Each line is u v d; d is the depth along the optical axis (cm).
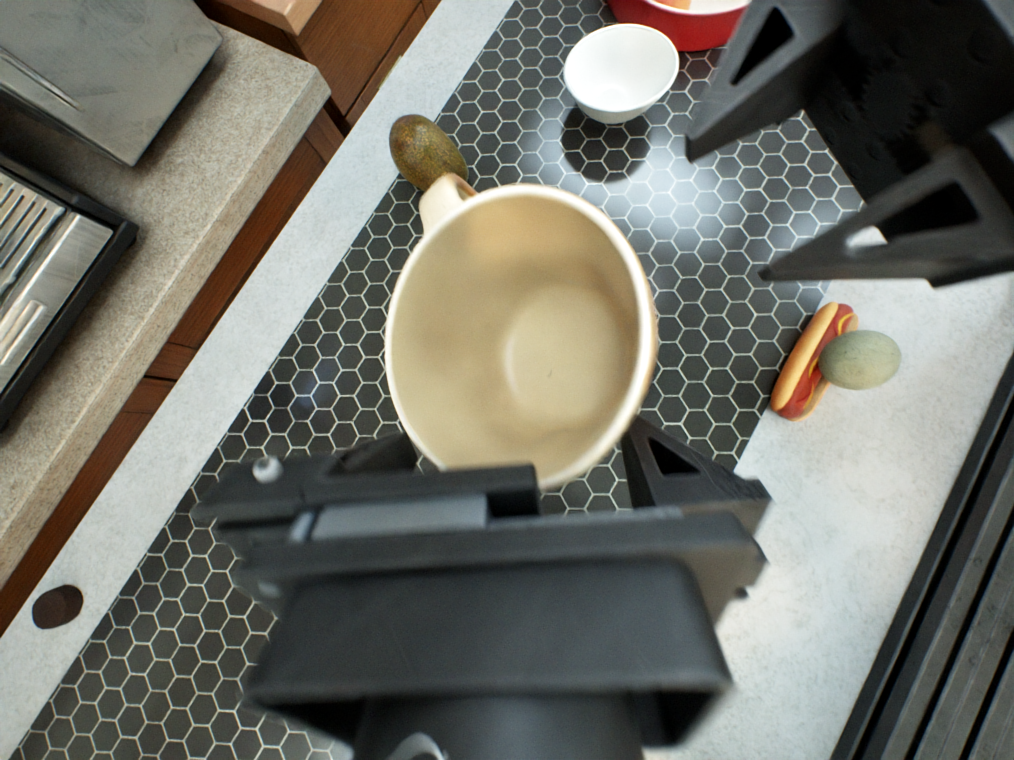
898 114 9.8
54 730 39.3
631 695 6.8
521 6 48.8
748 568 6.7
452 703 5.4
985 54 7.3
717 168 43.8
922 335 39.8
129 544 42.0
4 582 45.1
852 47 10.7
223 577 40.5
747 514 9.9
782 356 40.1
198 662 39.3
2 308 38.0
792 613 36.7
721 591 7.3
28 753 39.1
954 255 8.2
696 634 5.5
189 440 43.3
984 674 31.5
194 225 46.7
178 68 45.0
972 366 39.0
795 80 11.1
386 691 5.4
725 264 42.0
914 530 37.1
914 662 32.6
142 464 43.3
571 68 42.8
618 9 46.0
